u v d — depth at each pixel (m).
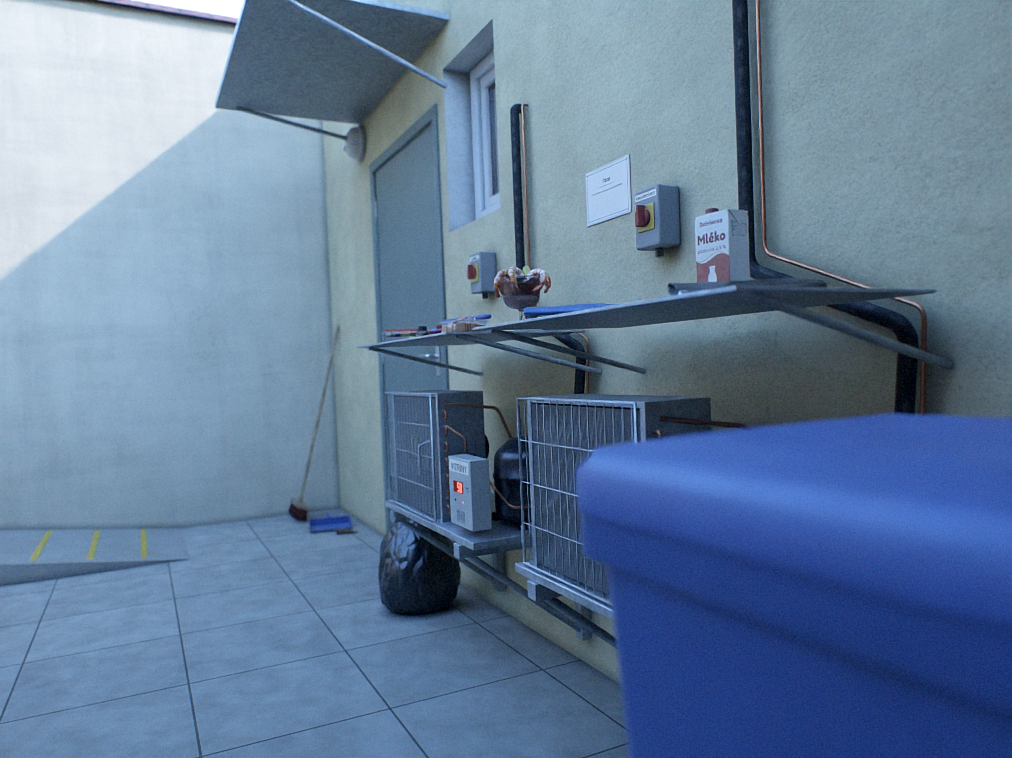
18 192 4.313
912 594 0.405
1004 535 0.369
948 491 0.415
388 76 3.617
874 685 0.450
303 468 5.068
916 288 1.291
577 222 2.257
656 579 0.603
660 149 1.890
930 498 0.412
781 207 1.549
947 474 0.443
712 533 0.538
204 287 4.773
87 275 4.475
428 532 2.878
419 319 3.557
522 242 2.521
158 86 4.642
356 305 4.545
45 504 4.386
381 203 4.002
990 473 0.430
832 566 0.450
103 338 4.516
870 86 1.351
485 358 2.901
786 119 1.526
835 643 0.455
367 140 4.169
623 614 0.672
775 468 0.523
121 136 4.551
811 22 1.460
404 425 2.603
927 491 0.421
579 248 2.255
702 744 0.594
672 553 0.584
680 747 0.619
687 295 1.087
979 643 0.379
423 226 3.447
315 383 5.100
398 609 2.830
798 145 1.502
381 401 4.130
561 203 2.335
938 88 1.239
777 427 0.719
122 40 4.550
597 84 2.127
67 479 4.436
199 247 4.758
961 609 0.382
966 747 0.403
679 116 1.820
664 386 1.923
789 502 0.482
